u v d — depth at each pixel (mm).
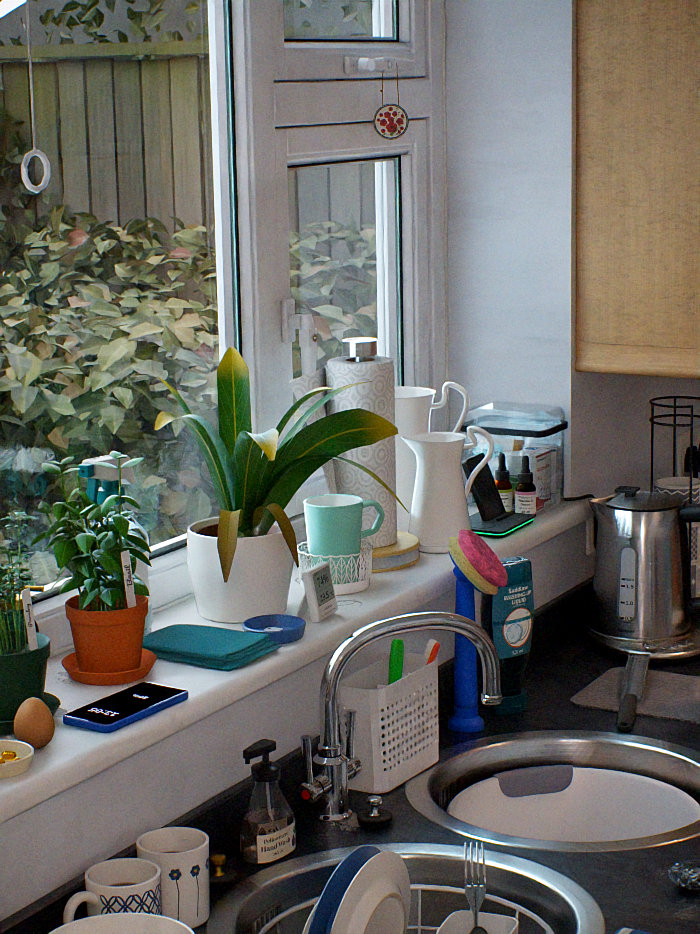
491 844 2426
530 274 3256
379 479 2728
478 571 2766
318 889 2376
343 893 2215
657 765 2752
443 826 2485
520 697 2918
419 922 2386
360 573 2738
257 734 2480
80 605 2342
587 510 3274
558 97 3174
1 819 1992
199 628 2522
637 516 3164
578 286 3236
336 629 2575
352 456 2851
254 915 2291
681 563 3195
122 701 2257
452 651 2950
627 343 3211
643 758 2767
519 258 3261
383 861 2238
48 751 2124
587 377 3316
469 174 3278
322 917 2188
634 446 3531
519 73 3200
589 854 2389
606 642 3191
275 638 2498
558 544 3267
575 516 3231
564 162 3190
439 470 2947
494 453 3236
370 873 2212
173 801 2326
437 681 2692
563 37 3151
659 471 3652
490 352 3319
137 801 2261
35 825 2098
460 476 2967
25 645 2217
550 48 3166
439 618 2533
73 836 2159
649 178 3141
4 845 2055
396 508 3045
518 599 2882
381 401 2843
